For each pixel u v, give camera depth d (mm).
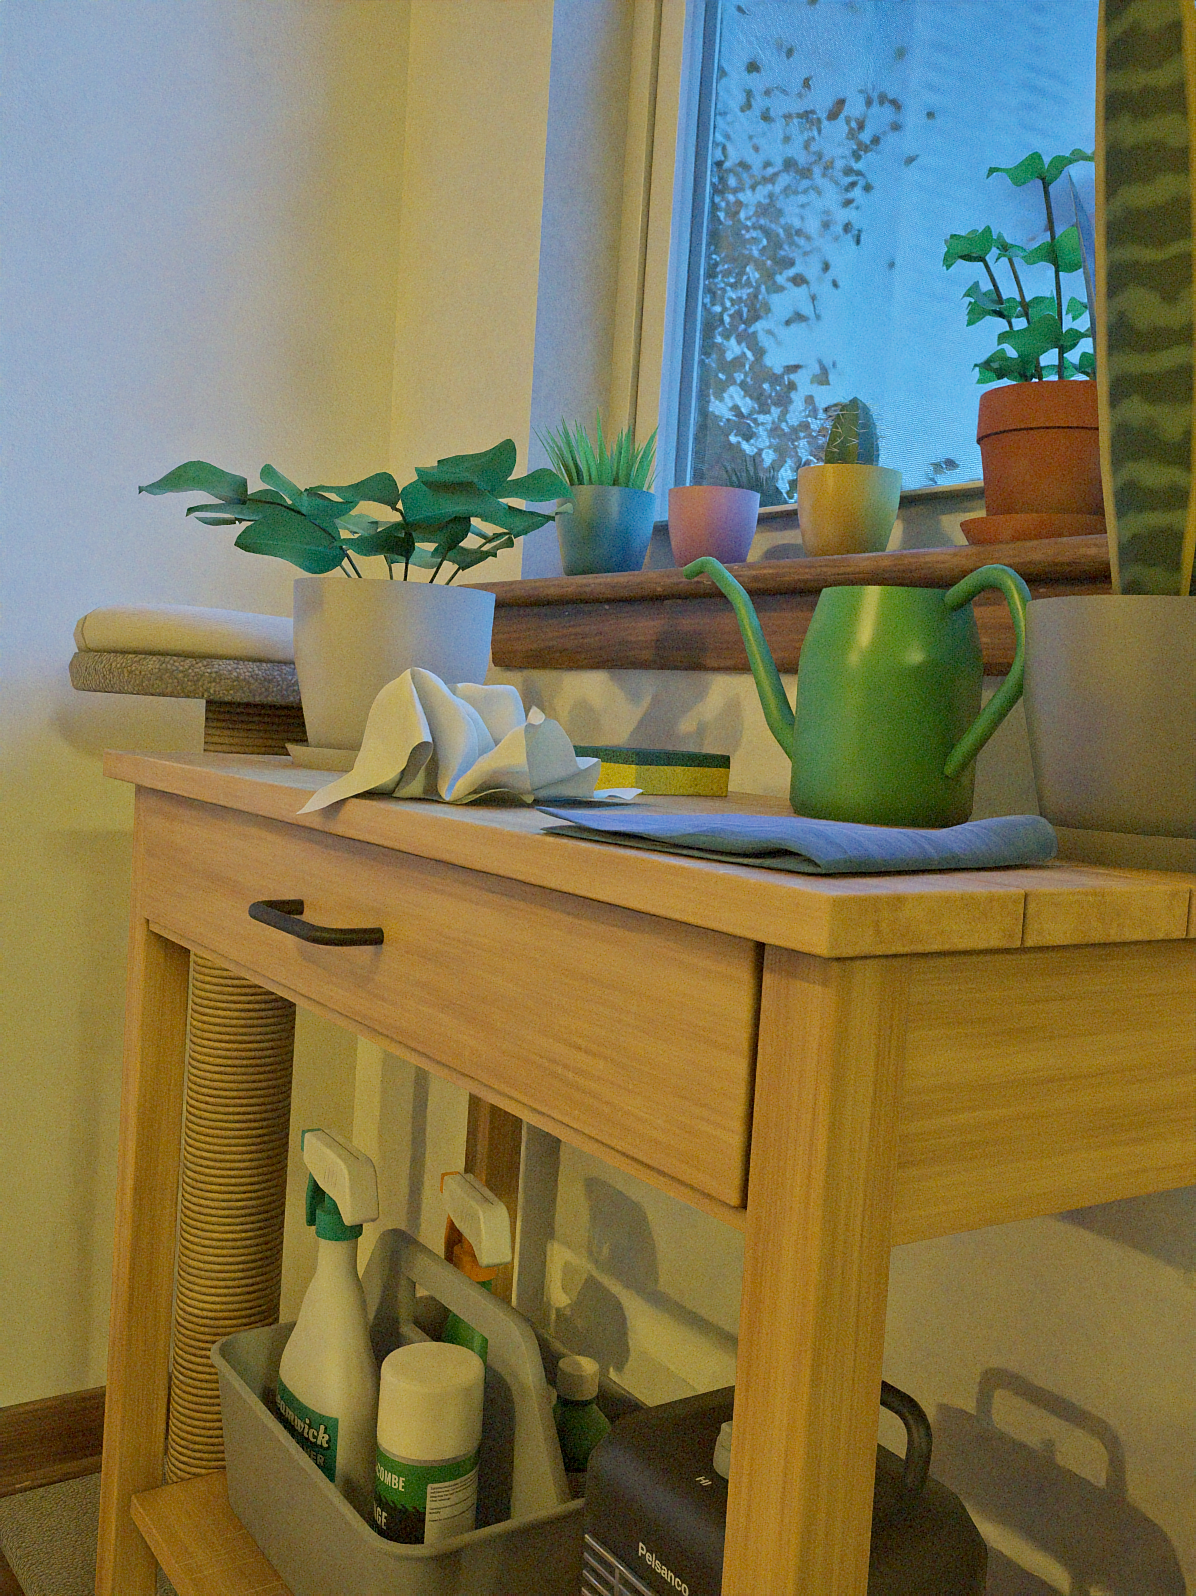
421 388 1515
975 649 783
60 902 1423
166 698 1463
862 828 618
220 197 1452
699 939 517
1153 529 615
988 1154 522
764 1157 489
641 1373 1168
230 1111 1282
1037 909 492
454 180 1462
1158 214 589
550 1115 596
